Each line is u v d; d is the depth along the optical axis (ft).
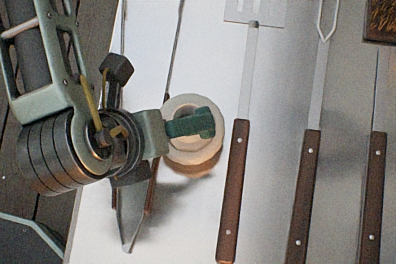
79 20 6.297
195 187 3.017
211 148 2.848
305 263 2.936
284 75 3.131
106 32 6.267
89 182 1.966
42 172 1.935
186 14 3.206
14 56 6.223
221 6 3.213
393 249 2.944
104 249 2.960
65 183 1.954
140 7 3.216
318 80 3.089
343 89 3.112
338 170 3.027
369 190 2.943
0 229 5.001
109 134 1.972
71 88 1.966
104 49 6.229
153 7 3.216
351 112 3.087
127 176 2.280
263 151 3.051
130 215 2.992
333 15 3.196
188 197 3.007
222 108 3.098
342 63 3.141
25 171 1.950
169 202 3.003
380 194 2.938
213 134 2.597
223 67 3.143
